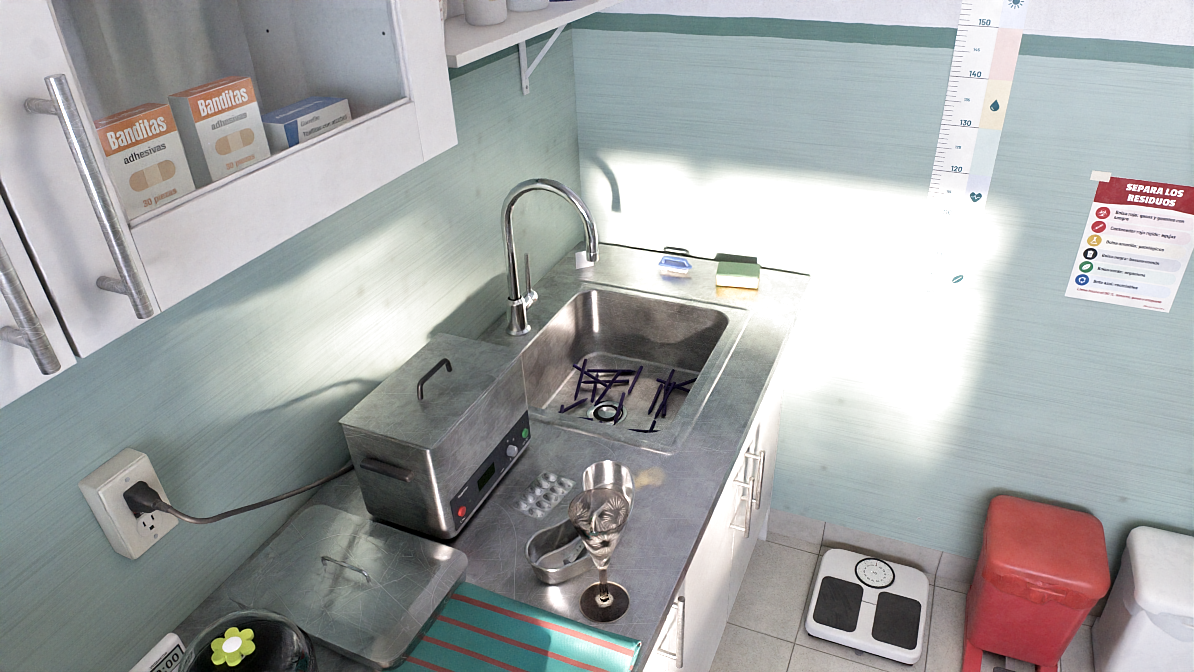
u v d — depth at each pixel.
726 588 1.786
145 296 0.518
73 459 0.858
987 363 1.795
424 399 1.146
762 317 1.687
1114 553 1.909
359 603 1.012
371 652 0.949
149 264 0.563
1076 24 1.379
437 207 1.436
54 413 0.827
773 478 2.210
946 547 2.120
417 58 0.806
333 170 0.724
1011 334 1.735
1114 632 1.791
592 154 1.943
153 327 0.927
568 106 1.854
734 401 1.433
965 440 1.924
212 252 0.614
